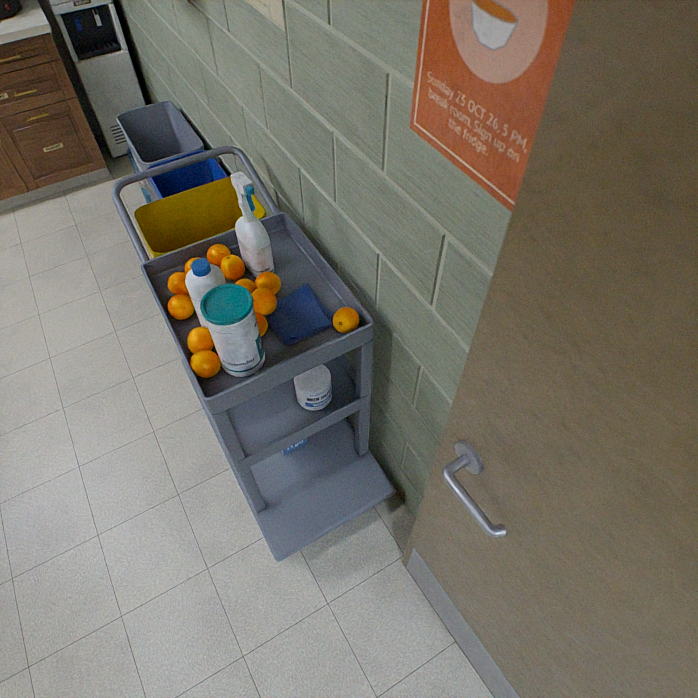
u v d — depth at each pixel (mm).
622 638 698
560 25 515
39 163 2759
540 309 550
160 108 2401
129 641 1554
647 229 397
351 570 1685
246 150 1730
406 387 1338
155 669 1507
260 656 1530
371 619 1593
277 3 1059
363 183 1066
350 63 910
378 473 1728
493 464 807
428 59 719
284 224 1484
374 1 772
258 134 1544
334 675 1499
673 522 514
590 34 365
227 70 1549
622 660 724
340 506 1659
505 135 651
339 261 1386
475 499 930
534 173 472
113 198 1413
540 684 1066
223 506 1821
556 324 538
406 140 858
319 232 1430
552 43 532
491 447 787
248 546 1734
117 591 1644
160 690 1474
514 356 629
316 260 1374
